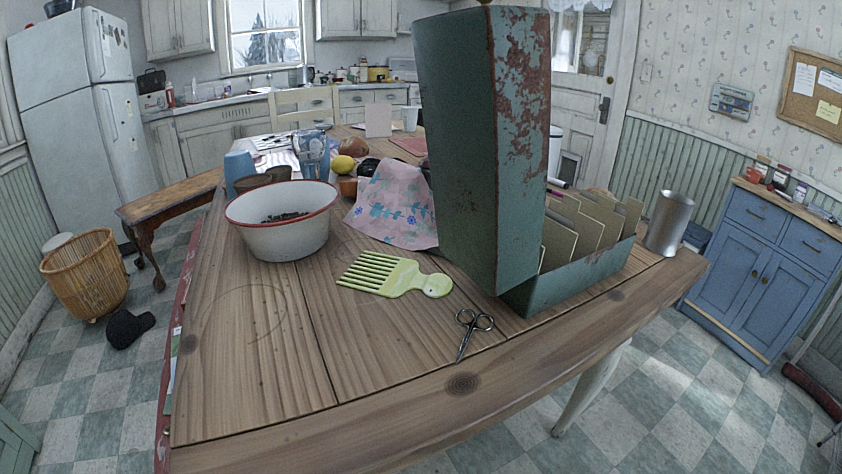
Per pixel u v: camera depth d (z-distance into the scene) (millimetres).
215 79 2566
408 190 559
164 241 2014
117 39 1391
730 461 704
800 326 793
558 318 370
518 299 369
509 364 313
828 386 739
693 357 1157
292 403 267
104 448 729
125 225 1512
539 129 227
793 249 808
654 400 1001
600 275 423
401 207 550
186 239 2039
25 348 972
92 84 1238
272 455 222
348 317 370
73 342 1105
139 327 1217
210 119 2310
